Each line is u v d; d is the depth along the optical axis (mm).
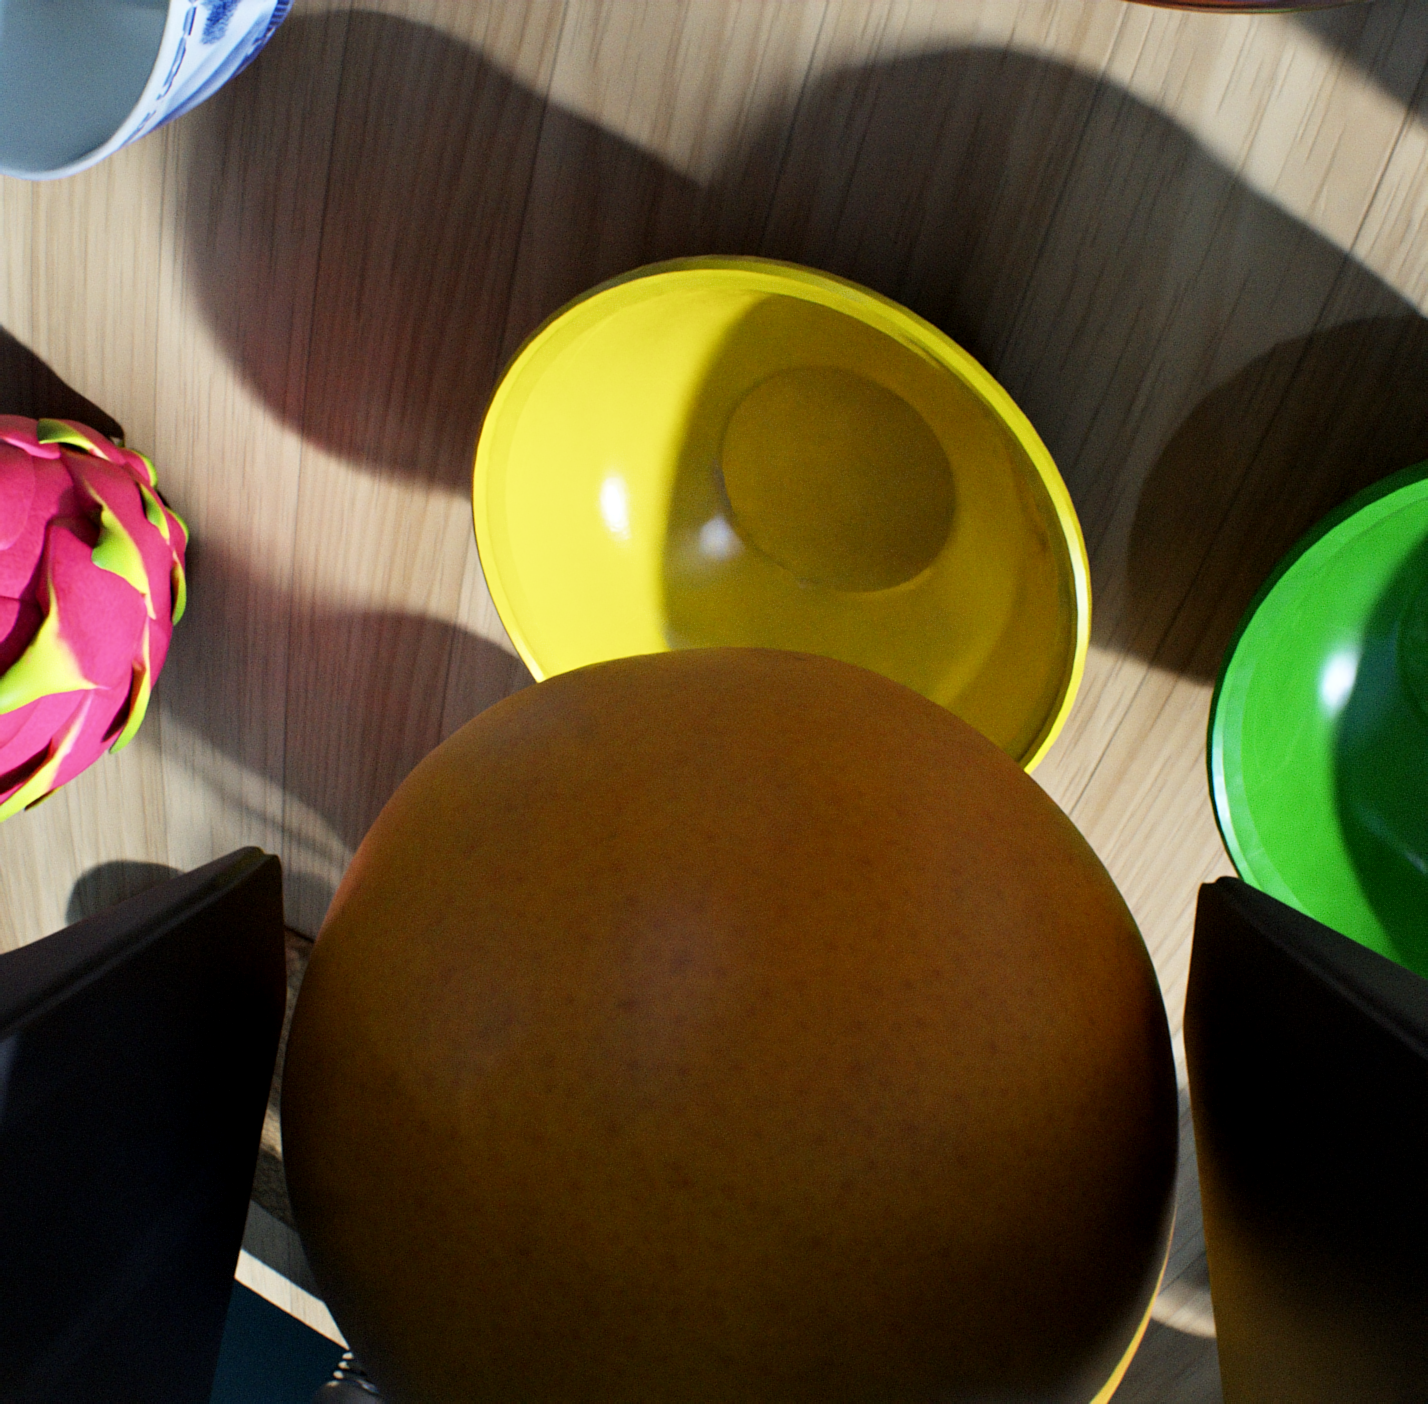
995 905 81
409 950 83
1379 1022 68
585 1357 71
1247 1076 85
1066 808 278
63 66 244
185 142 280
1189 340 218
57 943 74
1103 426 233
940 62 211
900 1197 72
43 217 309
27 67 240
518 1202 73
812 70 220
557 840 82
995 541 239
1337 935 82
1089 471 239
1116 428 232
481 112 249
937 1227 72
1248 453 224
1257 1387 76
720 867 79
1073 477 241
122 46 250
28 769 297
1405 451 211
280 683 359
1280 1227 77
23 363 339
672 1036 74
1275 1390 73
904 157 222
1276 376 215
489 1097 75
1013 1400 75
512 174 254
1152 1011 88
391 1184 77
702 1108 72
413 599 323
